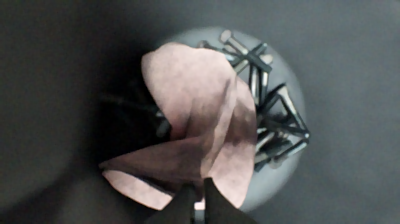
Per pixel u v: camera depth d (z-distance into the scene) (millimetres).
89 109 196
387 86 156
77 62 148
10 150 107
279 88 272
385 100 162
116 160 160
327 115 239
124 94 261
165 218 77
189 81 212
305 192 247
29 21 89
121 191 222
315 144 261
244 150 219
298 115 267
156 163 135
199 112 220
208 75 200
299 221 227
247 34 259
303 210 233
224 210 82
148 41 230
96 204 188
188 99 227
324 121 245
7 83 95
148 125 272
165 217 78
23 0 78
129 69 250
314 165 254
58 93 142
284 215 247
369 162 184
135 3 149
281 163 276
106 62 189
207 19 231
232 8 204
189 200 90
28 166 122
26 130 118
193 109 231
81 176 182
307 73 245
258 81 281
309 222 217
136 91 247
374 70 161
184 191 98
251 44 270
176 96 209
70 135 170
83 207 170
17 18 81
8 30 81
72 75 150
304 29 194
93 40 148
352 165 202
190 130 225
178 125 215
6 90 96
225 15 221
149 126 272
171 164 126
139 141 251
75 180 172
